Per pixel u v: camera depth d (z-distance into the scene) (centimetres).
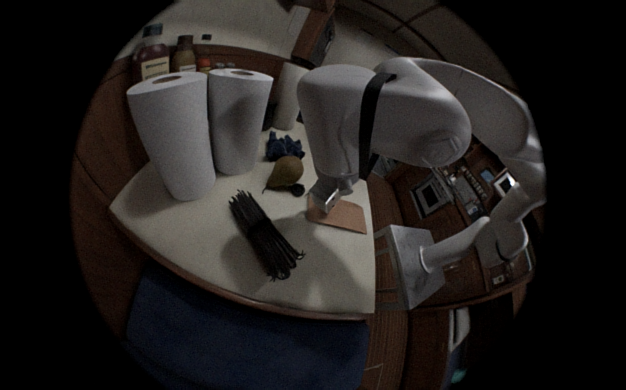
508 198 10.9
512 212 9.6
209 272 18.1
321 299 22.8
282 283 22.2
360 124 7.7
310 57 70.0
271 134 40.0
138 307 14.6
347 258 30.5
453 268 82.6
